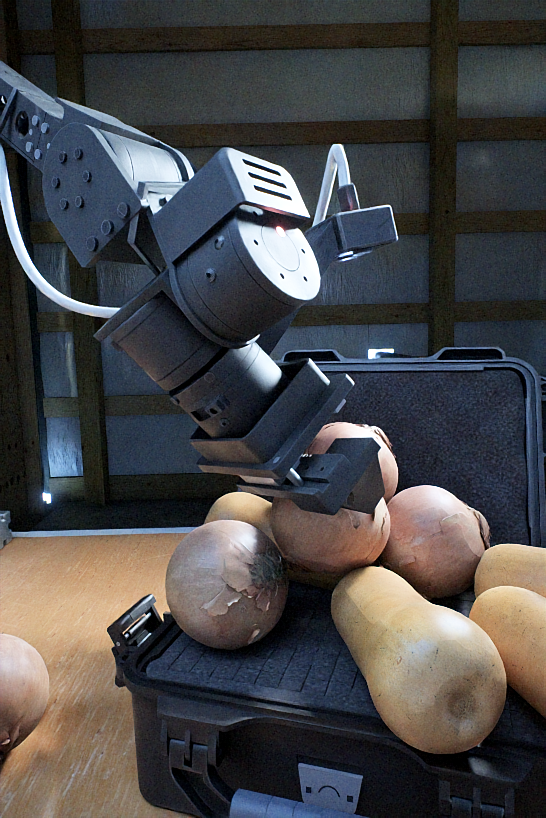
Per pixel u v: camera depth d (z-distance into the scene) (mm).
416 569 363
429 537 360
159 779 307
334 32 3784
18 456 3615
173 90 3837
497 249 3997
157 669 319
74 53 3647
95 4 3765
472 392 466
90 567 644
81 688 421
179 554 331
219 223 258
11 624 519
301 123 3851
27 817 309
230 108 3851
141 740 309
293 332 4056
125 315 295
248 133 3854
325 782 276
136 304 288
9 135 366
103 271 3963
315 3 3784
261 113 3859
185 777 284
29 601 564
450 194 3784
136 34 3769
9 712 331
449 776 241
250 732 286
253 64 3822
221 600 309
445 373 475
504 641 272
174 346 294
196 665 322
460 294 4037
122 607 547
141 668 319
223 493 4157
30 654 357
